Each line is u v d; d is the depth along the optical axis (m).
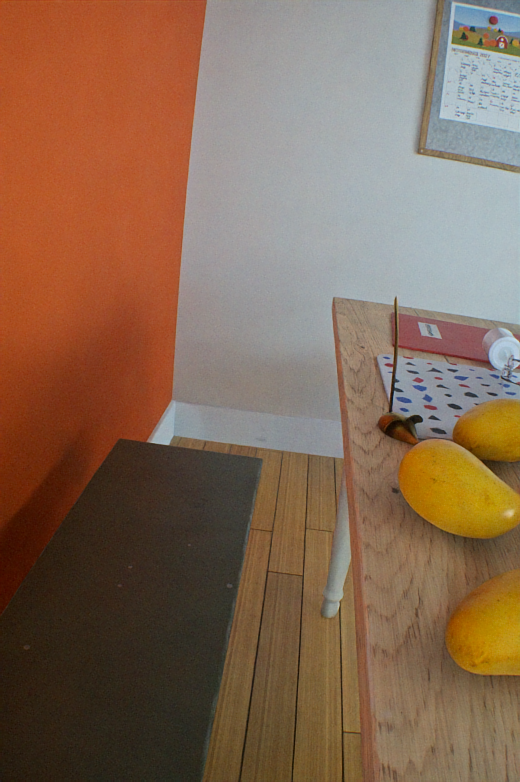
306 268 2.023
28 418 0.971
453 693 0.310
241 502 1.056
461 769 0.260
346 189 1.915
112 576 0.827
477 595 0.325
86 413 1.276
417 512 0.471
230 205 1.964
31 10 0.707
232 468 1.167
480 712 0.296
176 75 1.548
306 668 1.267
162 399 2.067
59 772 0.520
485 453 0.572
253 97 1.825
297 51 1.759
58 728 0.572
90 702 0.614
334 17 1.707
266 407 2.221
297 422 2.216
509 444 0.569
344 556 1.353
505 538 0.466
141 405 1.773
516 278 1.972
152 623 0.751
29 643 0.681
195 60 1.732
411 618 0.369
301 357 2.140
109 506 0.993
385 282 2.019
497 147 1.809
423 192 1.897
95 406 1.333
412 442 0.611
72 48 0.868
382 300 2.042
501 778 0.255
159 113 1.460
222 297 2.082
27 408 0.962
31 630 0.702
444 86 1.752
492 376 0.859
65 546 0.875
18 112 0.751
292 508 1.893
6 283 0.823
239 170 1.918
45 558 0.841
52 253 0.971
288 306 2.076
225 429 2.248
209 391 2.215
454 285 2.002
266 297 2.071
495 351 0.883
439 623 0.366
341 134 1.850
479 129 1.794
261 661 1.274
